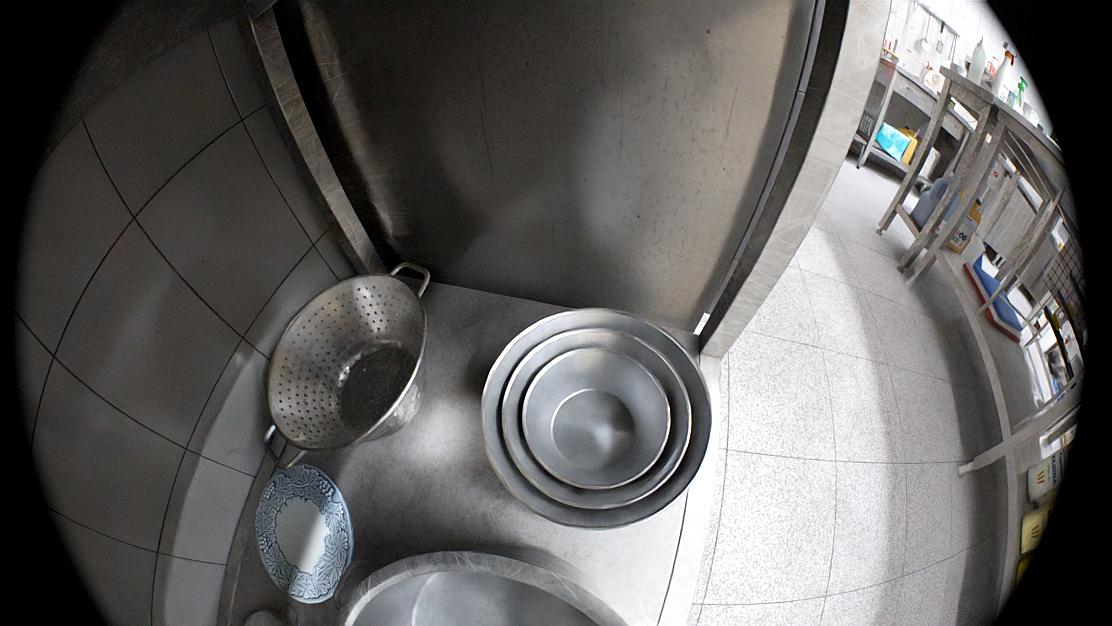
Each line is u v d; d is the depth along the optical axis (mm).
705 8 152
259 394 364
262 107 259
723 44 172
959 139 610
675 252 377
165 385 194
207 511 230
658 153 281
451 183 388
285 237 378
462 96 282
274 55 201
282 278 390
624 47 205
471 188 388
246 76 207
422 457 363
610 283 461
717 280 389
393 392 395
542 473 299
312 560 257
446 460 361
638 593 253
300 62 248
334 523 290
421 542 298
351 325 408
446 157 355
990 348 268
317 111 318
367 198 450
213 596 172
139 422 144
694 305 441
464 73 258
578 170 327
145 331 163
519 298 511
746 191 277
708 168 274
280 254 376
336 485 335
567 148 308
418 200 428
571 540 299
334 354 397
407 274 604
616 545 291
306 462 351
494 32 217
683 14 164
